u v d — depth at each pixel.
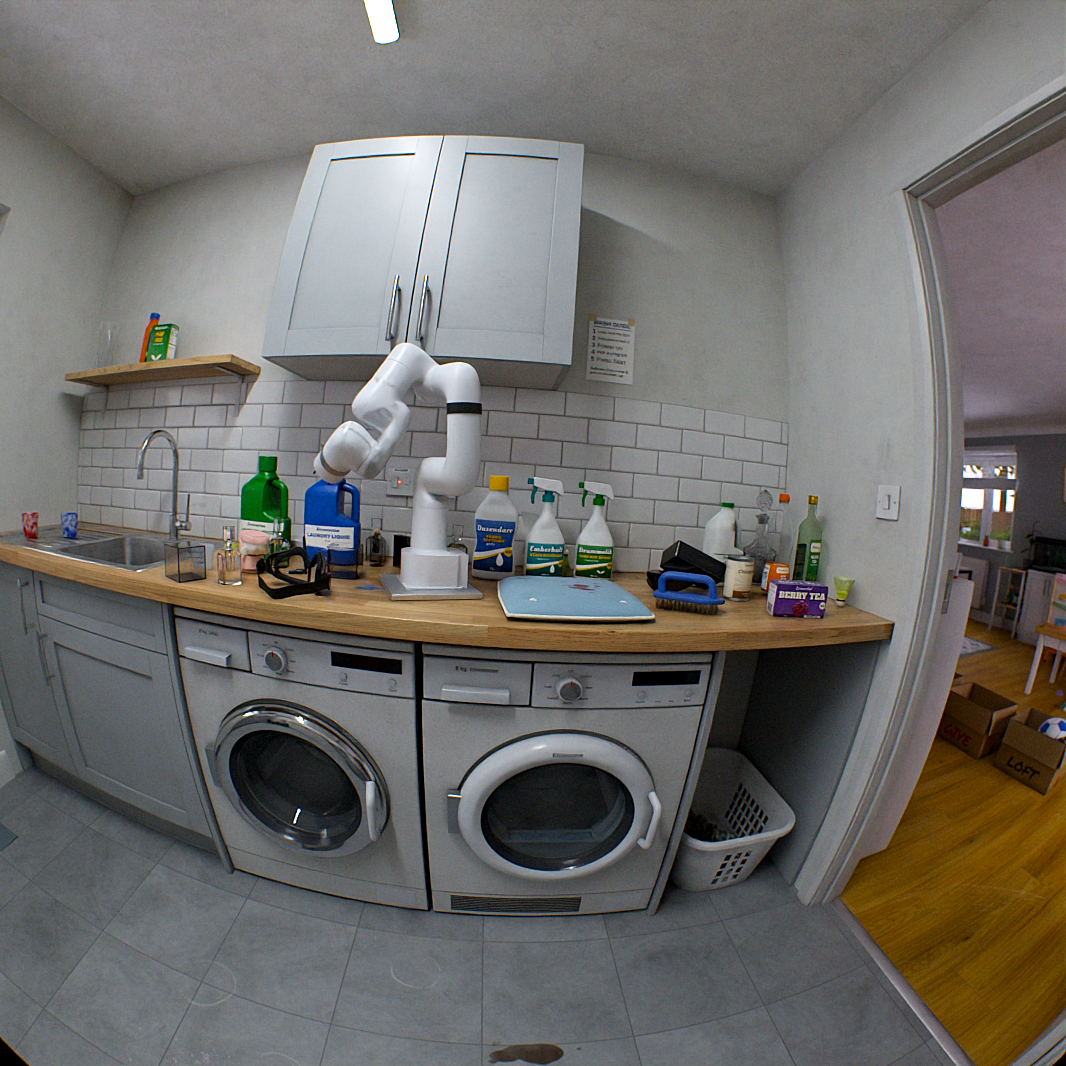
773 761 1.304
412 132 1.236
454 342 1.064
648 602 1.085
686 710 0.933
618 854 0.905
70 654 0.801
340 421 1.370
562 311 1.077
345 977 0.657
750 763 1.381
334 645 0.866
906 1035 0.329
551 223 1.063
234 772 0.841
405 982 0.686
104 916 0.500
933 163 0.612
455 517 1.420
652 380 1.437
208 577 0.891
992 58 0.288
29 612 0.770
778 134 1.040
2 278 0.662
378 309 1.050
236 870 0.899
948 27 0.333
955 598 0.978
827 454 1.254
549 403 1.414
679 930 0.901
